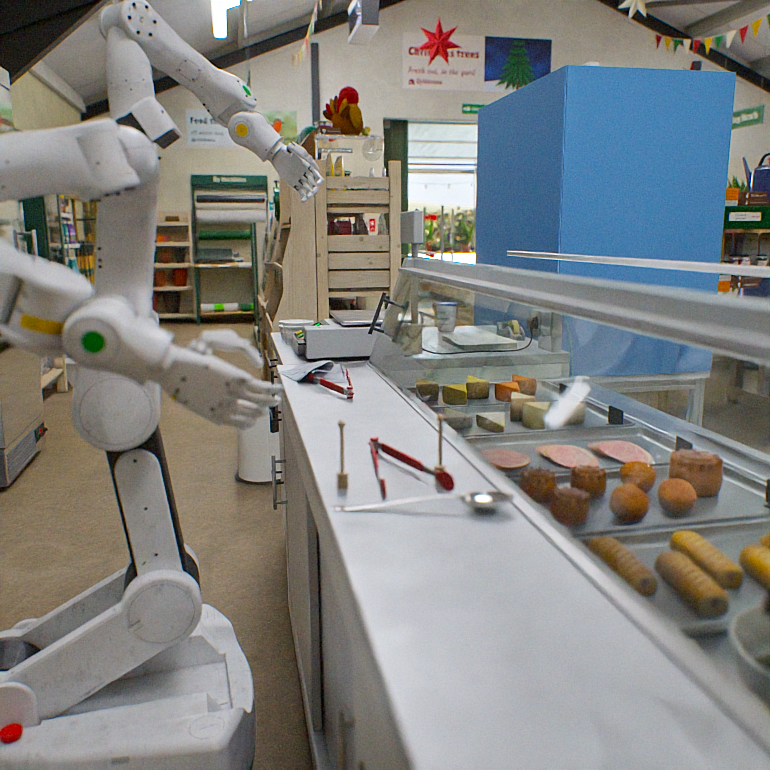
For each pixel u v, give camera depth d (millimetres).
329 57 10684
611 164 2571
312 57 10541
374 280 4117
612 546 1068
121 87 1490
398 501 1055
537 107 2714
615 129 2549
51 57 7924
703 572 991
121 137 1117
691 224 2679
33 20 5691
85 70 8882
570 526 1233
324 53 10659
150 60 1567
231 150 10651
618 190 2595
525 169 2853
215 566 2878
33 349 876
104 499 3610
